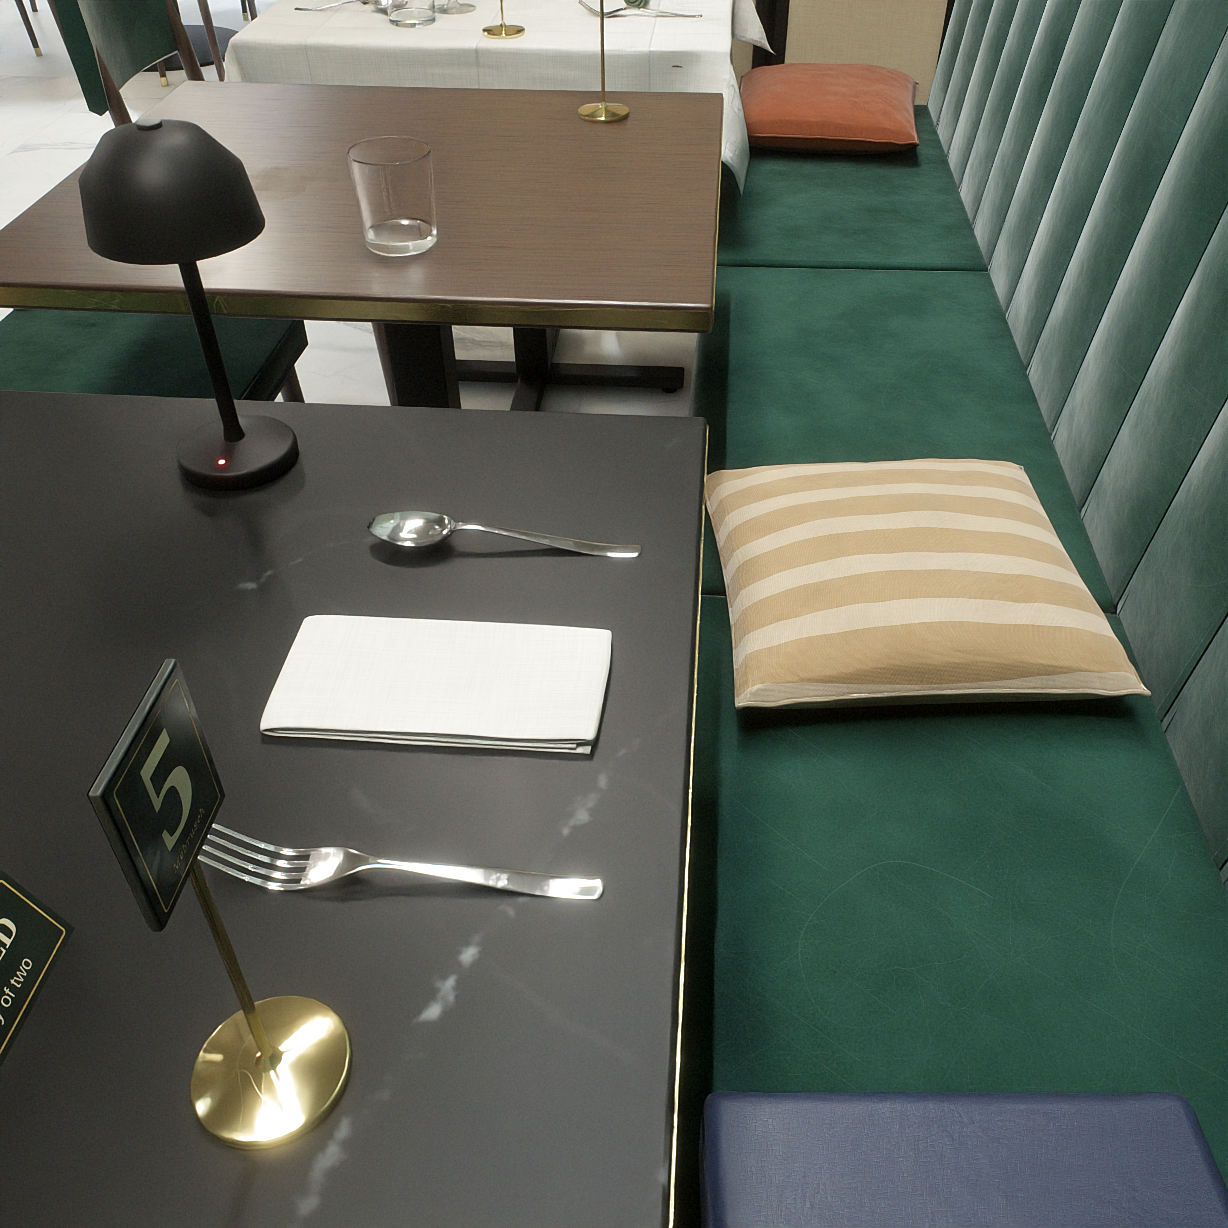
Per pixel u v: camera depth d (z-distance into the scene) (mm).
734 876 922
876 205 1996
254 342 1621
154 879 378
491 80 1773
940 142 2234
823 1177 661
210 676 697
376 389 2470
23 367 1567
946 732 1041
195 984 539
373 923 562
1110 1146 674
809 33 2522
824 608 1031
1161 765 1009
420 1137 483
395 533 800
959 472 1194
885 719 1054
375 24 1840
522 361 2408
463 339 2643
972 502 1137
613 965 543
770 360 1578
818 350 1598
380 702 669
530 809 616
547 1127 485
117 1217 461
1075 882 916
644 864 588
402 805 619
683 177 1330
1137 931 882
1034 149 1626
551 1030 519
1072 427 1350
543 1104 493
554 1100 494
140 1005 531
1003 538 1094
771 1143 675
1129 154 1284
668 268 1141
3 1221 461
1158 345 1166
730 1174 662
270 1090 489
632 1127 485
